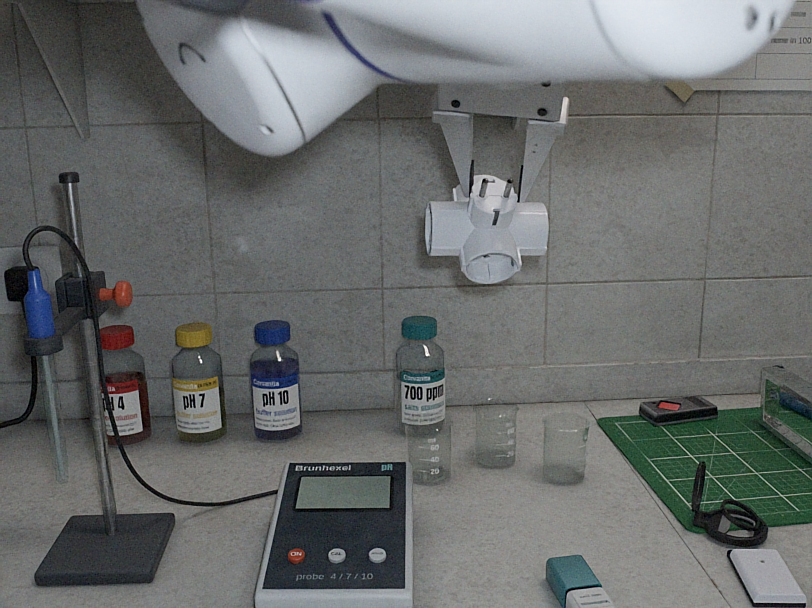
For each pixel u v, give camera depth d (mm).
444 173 985
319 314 1020
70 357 1014
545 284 1030
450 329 1036
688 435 943
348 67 315
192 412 931
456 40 224
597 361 1060
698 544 725
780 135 998
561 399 1056
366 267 1009
